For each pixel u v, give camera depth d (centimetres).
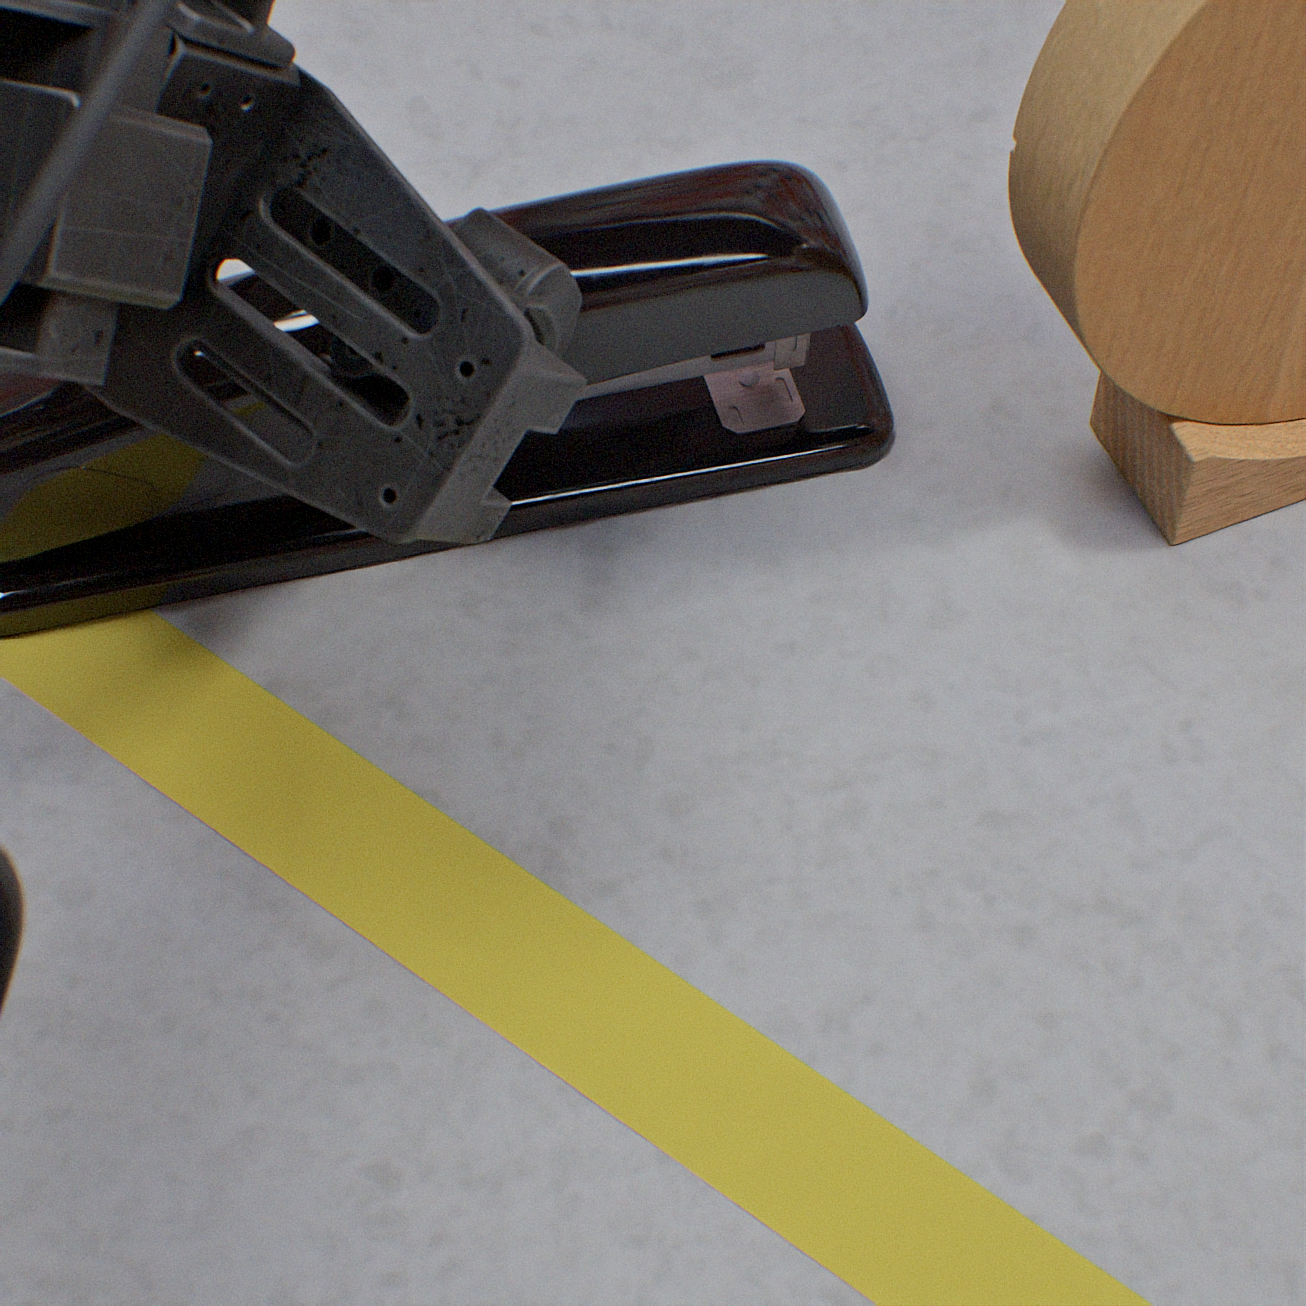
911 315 72.4
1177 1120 61.3
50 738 65.3
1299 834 65.0
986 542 68.9
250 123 54.4
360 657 66.7
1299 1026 62.5
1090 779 65.6
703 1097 61.2
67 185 47.8
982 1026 62.3
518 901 63.5
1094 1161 60.7
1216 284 63.7
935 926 63.5
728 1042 61.9
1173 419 67.2
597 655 66.9
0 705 65.7
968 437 70.5
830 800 65.1
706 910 63.5
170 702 65.9
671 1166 60.4
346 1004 62.1
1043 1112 61.3
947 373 71.5
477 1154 60.4
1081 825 64.9
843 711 66.3
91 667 66.3
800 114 75.9
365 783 64.9
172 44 52.3
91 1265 58.9
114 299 50.4
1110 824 65.0
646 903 63.6
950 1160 60.6
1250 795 65.5
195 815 64.4
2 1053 61.3
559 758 65.4
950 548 68.8
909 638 67.4
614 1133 60.7
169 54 52.2
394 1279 58.9
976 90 76.5
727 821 64.7
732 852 64.3
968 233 73.9
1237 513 69.0
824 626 67.5
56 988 62.1
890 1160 60.6
